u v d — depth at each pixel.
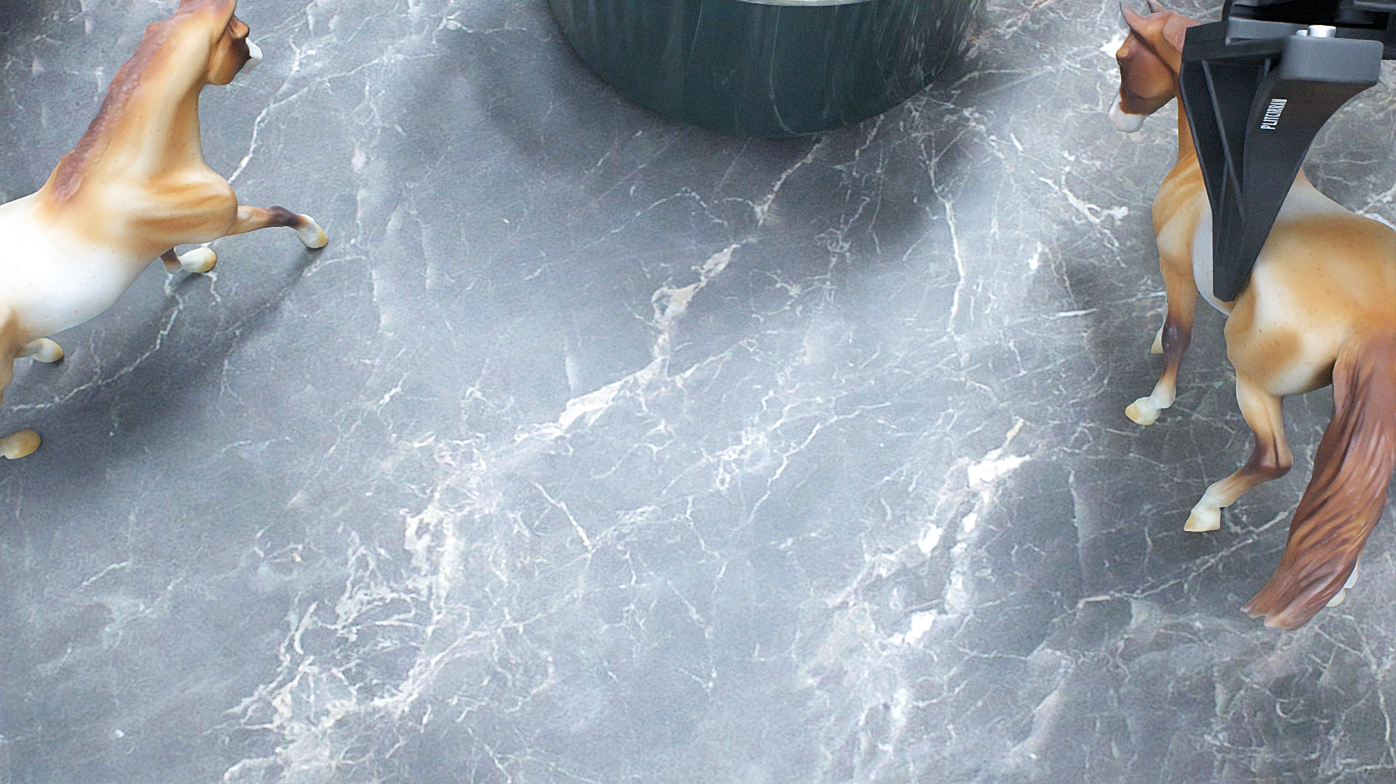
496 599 0.550
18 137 0.594
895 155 0.601
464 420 0.568
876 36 0.504
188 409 0.566
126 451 0.561
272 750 0.534
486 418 0.568
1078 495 0.566
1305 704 0.548
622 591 0.552
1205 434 0.574
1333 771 0.541
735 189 0.596
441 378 0.572
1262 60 0.358
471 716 0.539
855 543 0.559
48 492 0.557
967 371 0.578
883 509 0.563
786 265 0.588
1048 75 0.612
